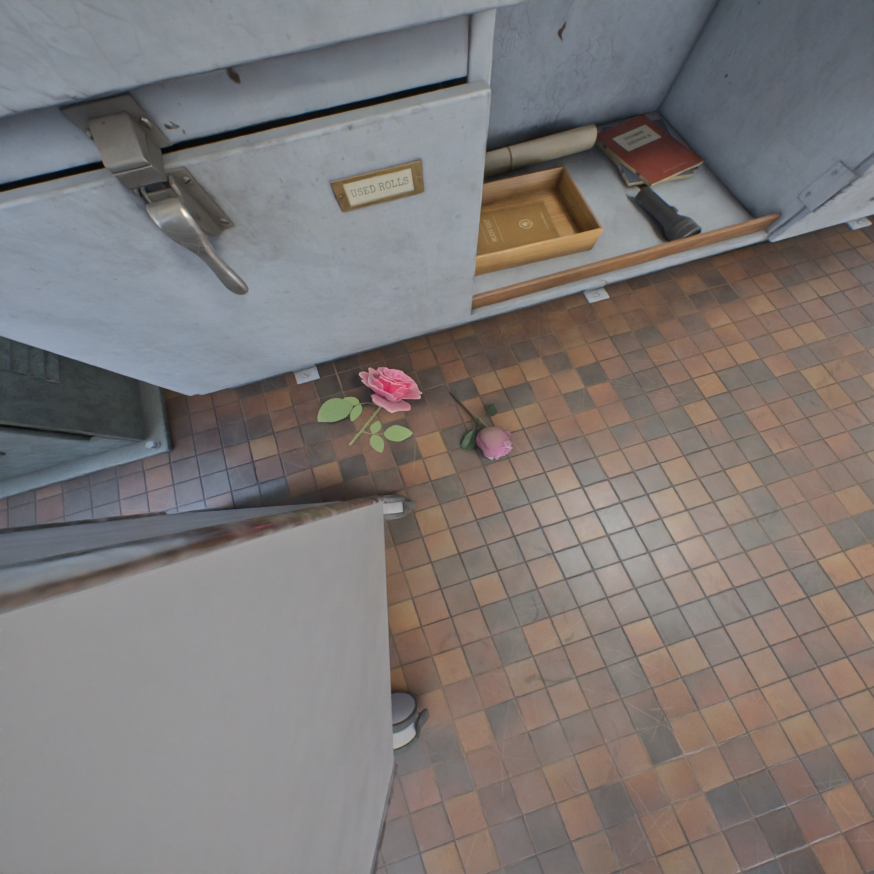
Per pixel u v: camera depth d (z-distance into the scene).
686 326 0.651
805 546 0.531
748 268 0.686
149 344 0.366
